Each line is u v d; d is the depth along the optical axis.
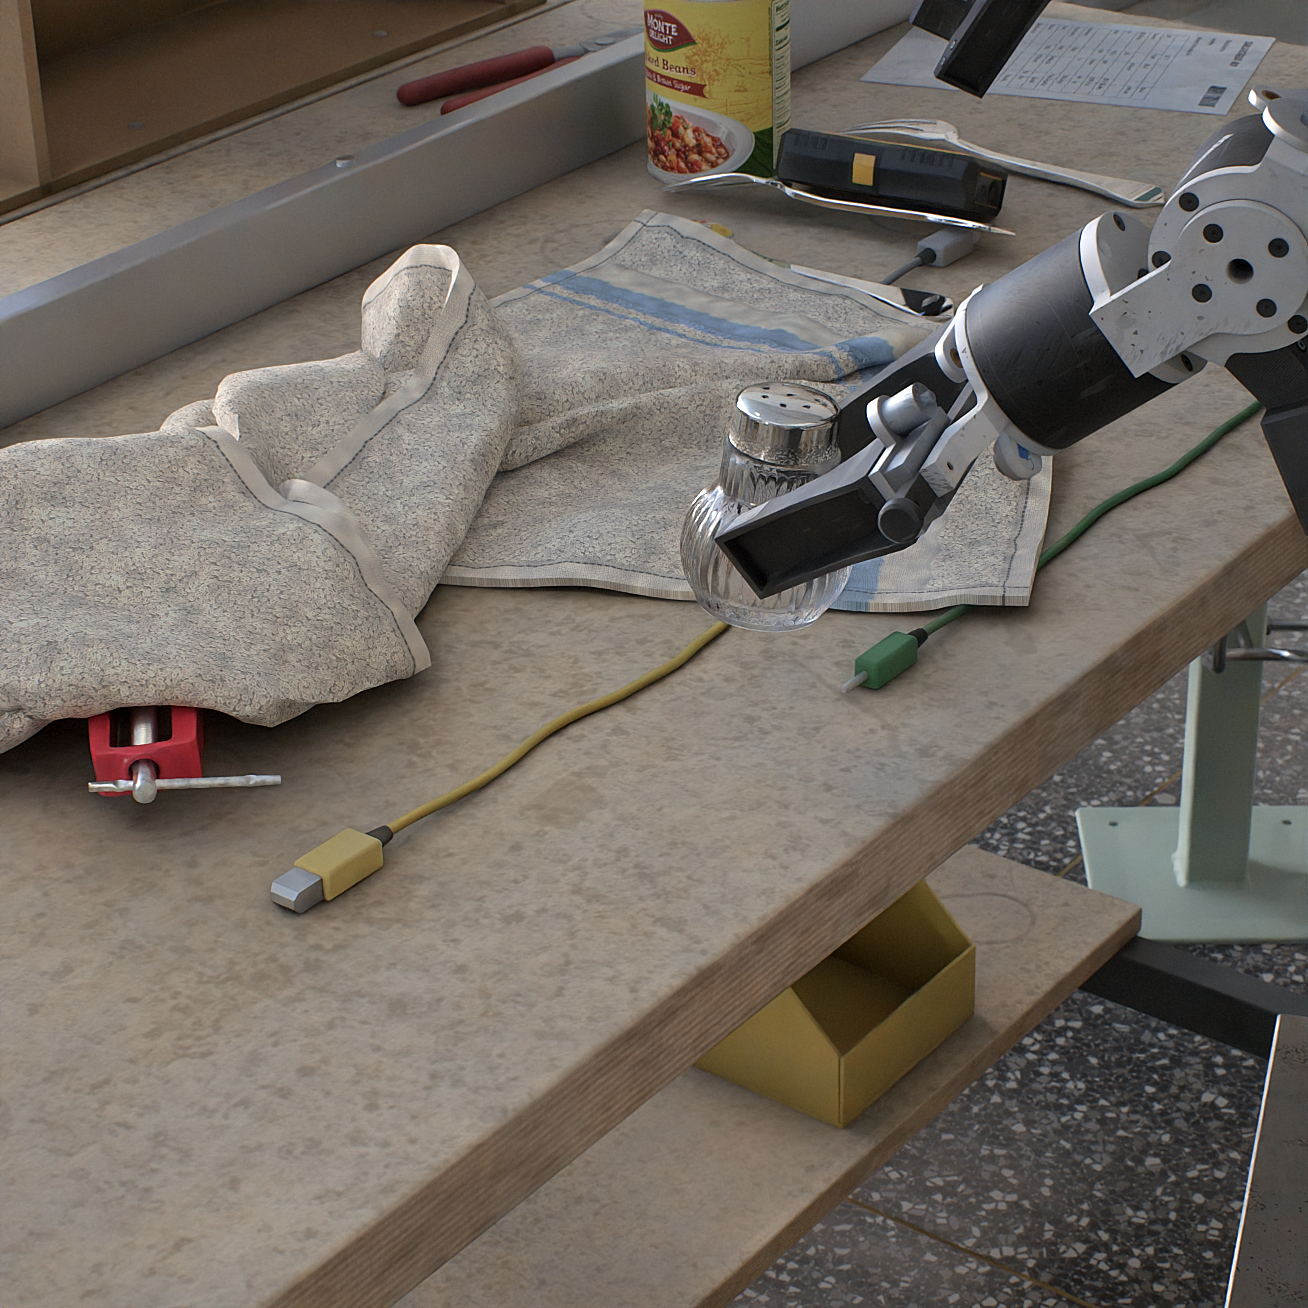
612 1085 0.948
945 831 1.080
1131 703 1.175
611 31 1.850
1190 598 1.192
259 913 1.007
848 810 1.054
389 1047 0.939
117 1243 0.860
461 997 0.962
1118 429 1.324
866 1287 2.054
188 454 1.158
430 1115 0.908
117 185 1.631
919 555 1.212
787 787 1.069
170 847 1.044
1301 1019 1.501
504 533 1.233
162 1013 0.958
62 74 1.778
